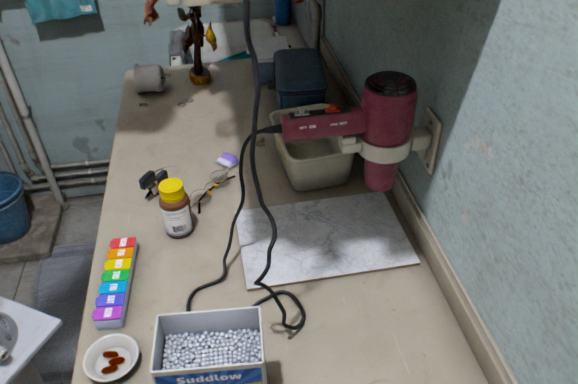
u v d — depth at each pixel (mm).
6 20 1929
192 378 595
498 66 621
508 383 666
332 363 749
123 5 1954
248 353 643
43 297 1993
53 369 1747
